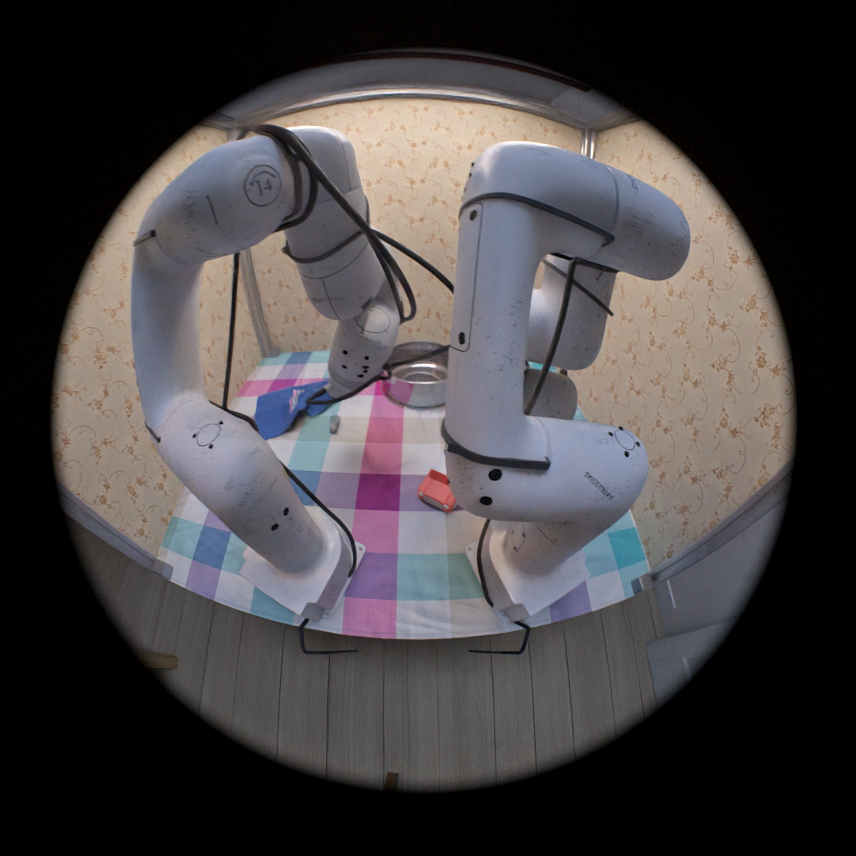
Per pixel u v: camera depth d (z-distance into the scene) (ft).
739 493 0.572
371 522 1.358
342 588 1.063
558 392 0.962
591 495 0.519
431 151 1.357
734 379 0.627
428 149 1.344
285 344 2.523
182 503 1.273
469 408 0.489
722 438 0.709
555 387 0.967
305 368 2.368
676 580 2.599
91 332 0.556
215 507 0.512
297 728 1.651
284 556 0.768
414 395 1.917
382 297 1.074
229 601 0.925
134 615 2.012
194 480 0.488
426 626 0.980
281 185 0.340
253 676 2.101
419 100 1.011
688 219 0.649
